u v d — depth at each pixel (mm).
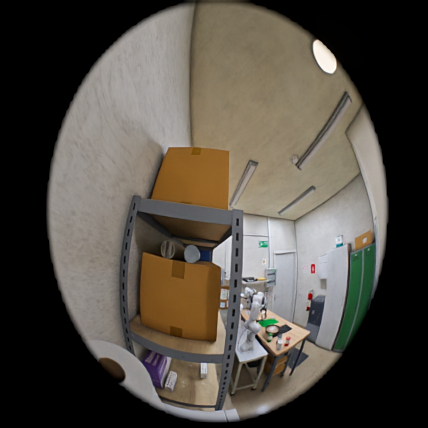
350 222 906
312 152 866
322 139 662
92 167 105
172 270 312
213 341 247
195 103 751
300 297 2018
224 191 430
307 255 2195
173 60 250
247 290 1830
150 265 302
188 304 284
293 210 2401
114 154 174
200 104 761
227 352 188
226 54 371
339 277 793
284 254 2662
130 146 235
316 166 1071
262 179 1600
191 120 903
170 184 421
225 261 2376
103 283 131
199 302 292
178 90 450
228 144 1145
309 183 1422
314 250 1966
